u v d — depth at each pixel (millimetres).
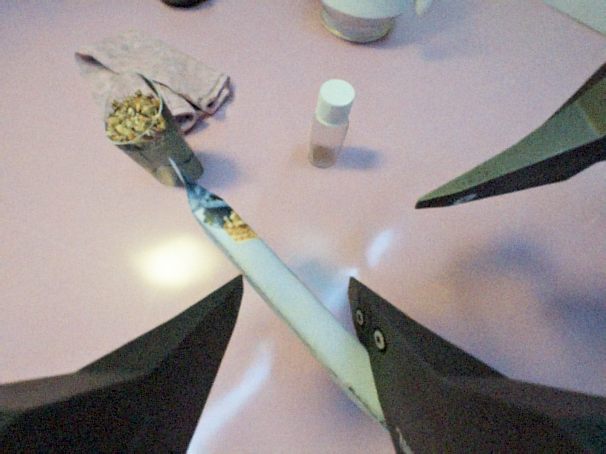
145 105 174
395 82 312
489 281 225
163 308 200
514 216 251
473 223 246
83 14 323
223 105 281
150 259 214
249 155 259
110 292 202
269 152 262
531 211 255
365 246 230
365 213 242
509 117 302
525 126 298
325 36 337
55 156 245
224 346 82
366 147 272
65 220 222
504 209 254
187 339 59
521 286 225
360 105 294
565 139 75
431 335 60
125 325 194
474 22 370
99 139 255
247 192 243
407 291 217
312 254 224
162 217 228
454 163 271
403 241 234
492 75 328
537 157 77
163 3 341
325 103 179
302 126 277
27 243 212
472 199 101
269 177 251
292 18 347
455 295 218
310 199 244
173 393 55
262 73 304
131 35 266
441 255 231
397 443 63
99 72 257
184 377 59
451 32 357
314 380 188
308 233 231
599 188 271
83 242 215
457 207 251
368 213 243
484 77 326
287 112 283
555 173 94
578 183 272
